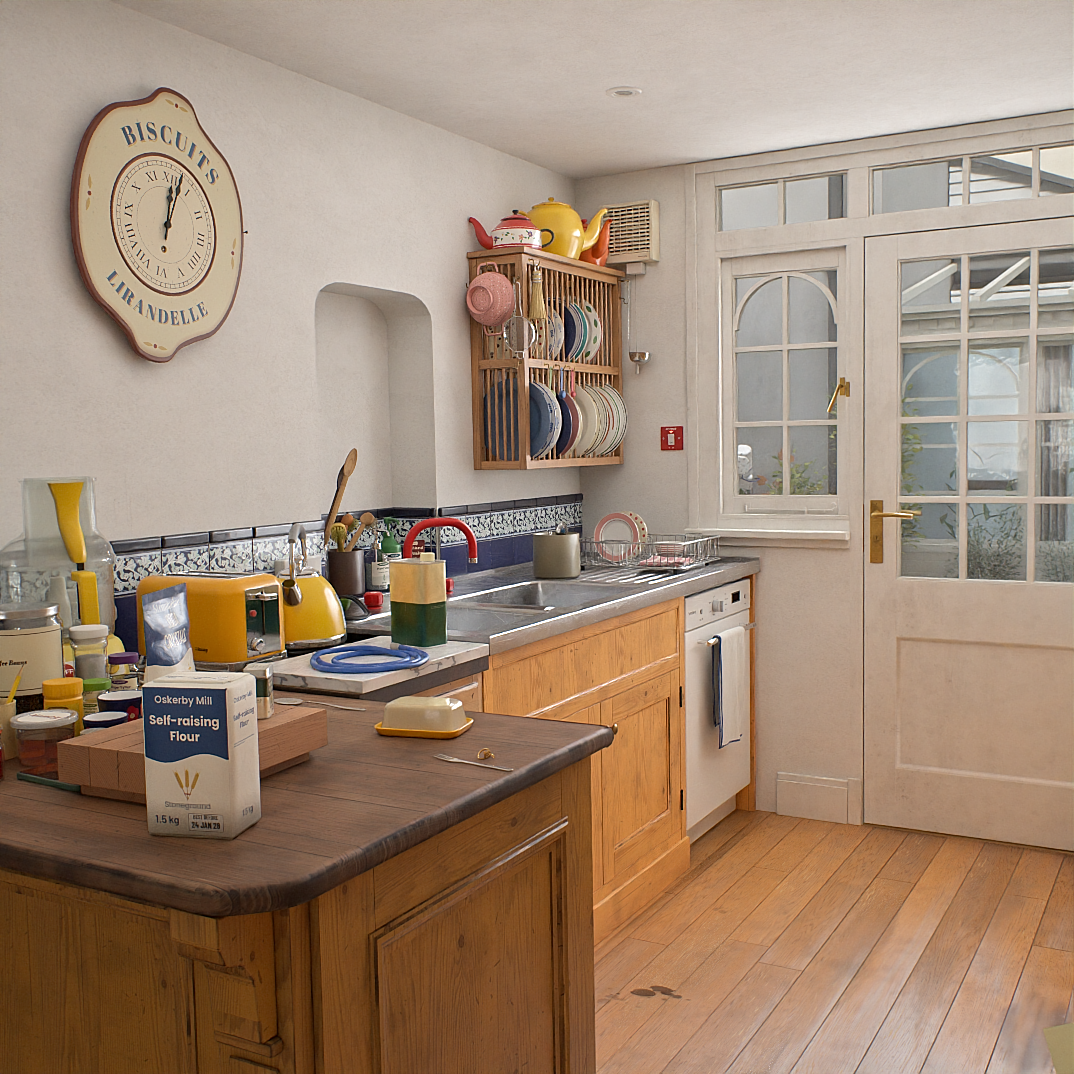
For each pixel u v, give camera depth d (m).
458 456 3.841
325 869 1.361
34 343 2.461
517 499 4.170
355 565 3.434
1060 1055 0.449
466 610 3.214
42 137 2.467
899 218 3.921
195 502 2.858
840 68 3.193
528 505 4.206
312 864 1.365
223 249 2.866
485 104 3.464
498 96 3.387
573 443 4.019
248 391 3.006
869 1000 2.853
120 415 2.658
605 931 3.238
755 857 3.839
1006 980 2.942
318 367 3.498
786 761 4.260
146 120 2.653
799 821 4.190
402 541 3.806
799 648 4.204
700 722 3.858
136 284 2.640
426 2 2.655
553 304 4.070
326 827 1.497
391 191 3.502
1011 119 3.722
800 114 3.640
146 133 2.654
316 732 1.804
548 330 3.962
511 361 3.820
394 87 3.282
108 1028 1.577
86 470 2.581
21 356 2.436
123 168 2.600
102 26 2.592
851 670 4.117
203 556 2.873
